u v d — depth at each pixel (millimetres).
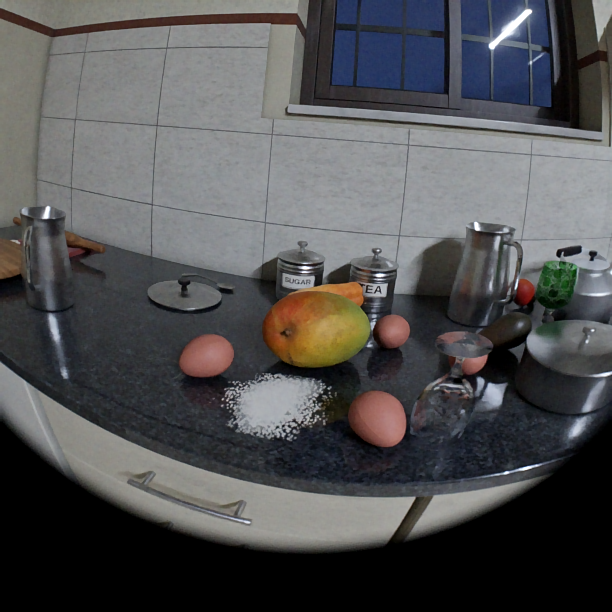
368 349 538
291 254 745
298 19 896
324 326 437
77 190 949
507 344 475
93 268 728
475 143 795
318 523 273
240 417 337
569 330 392
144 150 916
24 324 401
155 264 849
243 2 900
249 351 507
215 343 419
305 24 990
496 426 298
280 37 881
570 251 645
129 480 273
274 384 421
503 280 612
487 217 782
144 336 492
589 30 795
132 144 922
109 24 964
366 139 833
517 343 472
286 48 877
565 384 292
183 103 903
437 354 511
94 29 973
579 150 749
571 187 749
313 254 754
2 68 798
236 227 870
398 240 812
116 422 273
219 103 888
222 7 908
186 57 908
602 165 734
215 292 716
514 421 298
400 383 431
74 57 972
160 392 356
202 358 400
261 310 673
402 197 815
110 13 966
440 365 474
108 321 508
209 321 594
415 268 803
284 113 871
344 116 839
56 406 337
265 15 889
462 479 217
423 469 245
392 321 528
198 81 900
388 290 702
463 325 618
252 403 370
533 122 900
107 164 934
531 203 766
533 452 227
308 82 998
